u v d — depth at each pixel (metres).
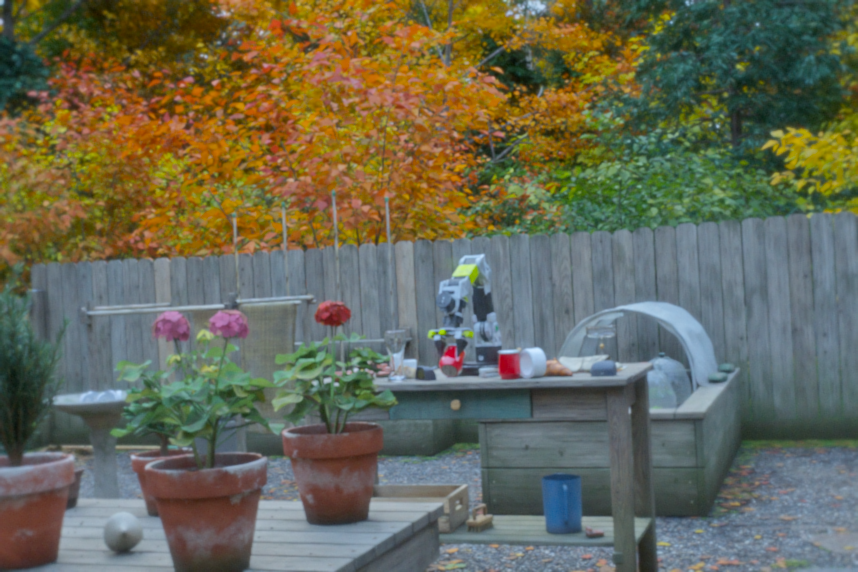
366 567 1.603
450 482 6.813
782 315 7.705
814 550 4.730
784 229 7.688
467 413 4.029
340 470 1.748
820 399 7.640
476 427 8.395
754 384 7.771
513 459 5.759
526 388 3.960
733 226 7.793
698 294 7.876
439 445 8.040
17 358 1.570
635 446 4.306
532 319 8.246
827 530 5.066
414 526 1.769
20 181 20.218
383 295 8.601
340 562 1.524
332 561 1.532
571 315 8.156
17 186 20.260
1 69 38.523
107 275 9.369
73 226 24.112
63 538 1.775
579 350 7.200
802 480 6.274
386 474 7.255
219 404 1.432
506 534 4.140
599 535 4.007
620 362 8.054
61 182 20.845
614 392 3.854
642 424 4.296
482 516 4.270
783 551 4.736
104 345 9.378
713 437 5.881
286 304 6.983
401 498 4.240
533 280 8.239
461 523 4.337
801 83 18.570
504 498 5.777
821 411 7.640
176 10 45.066
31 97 38.621
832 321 7.606
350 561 1.533
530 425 5.728
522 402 3.965
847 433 7.590
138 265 9.259
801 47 19.234
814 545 4.802
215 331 1.504
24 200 27.121
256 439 8.335
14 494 1.544
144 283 9.245
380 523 1.764
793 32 18.494
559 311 8.183
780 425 7.723
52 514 1.590
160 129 12.377
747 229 7.763
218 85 11.286
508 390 3.980
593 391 3.895
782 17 18.403
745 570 4.480
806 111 18.648
